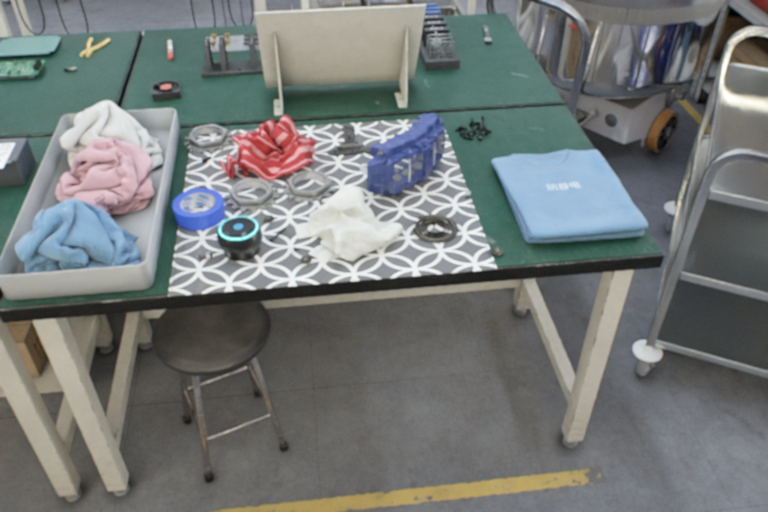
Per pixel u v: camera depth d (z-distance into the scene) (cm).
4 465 208.1
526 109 209.4
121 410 201.2
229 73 224.8
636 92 285.5
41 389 205.0
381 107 210.2
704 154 250.5
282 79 213.5
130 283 148.3
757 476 205.6
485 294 263.4
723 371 235.5
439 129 177.7
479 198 175.5
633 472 206.6
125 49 240.3
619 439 215.2
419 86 220.3
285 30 193.7
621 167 328.0
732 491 202.0
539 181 174.6
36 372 206.9
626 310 257.1
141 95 215.6
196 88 219.1
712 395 227.9
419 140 172.2
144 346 242.3
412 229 166.0
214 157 189.3
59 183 173.5
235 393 228.3
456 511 197.2
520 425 219.0
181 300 150.3
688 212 223.9
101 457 187.7
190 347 180.0
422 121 176.0
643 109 311.9
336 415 221.8
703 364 237.8
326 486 203.0
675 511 197.3
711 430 217.7
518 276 158.0
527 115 206.7
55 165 183.1
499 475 205.8
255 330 184.4
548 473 206.3
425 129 173.1
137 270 146.3
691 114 365.3
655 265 161.1
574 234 159.1
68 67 230.0
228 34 244.0
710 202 228.8
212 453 211.3
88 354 217.1
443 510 197.4
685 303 233.8
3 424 219.1
